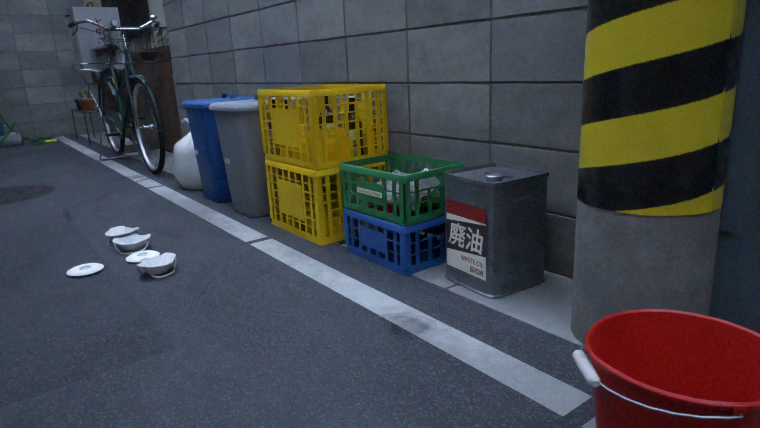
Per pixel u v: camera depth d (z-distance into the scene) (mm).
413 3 2036
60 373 1316
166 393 1211
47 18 6407
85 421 1129
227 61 3515
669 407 717
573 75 1567
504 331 1405
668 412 705
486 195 1529
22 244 2366
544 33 1616
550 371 1218
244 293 1727
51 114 6604
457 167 1847
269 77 3087
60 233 2503
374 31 2252
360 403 1139
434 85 2031
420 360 1289
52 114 6610
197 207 2851
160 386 1240
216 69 3689
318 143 2049
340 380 1225
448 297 1621
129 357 1373
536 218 1612
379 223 1854
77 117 6772
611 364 933
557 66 1603
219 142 2830
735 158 1269
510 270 1597
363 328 1459
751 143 1244
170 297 1727
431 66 2024
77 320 1598
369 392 1175
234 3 3264
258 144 2502
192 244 2245
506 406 1105
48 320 1608
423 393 1162
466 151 1965
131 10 4770
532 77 1679
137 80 3702
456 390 1166
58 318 1618
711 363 904
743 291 1318
